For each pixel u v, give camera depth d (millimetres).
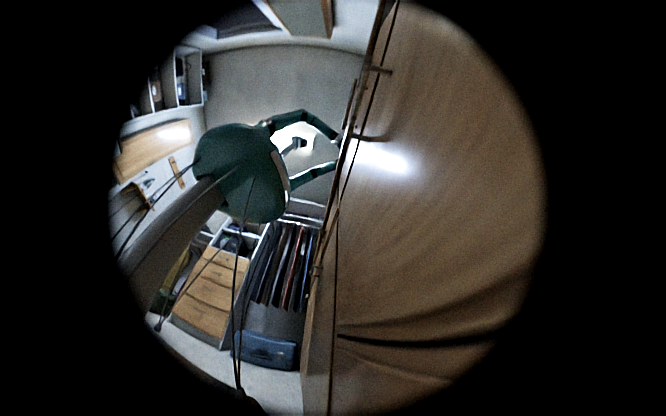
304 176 953
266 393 259
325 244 508
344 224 242
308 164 2110
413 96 73
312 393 131
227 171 441
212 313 736
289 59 1116
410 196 73
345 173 345
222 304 830
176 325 526
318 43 933
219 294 885
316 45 986
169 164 1149
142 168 696
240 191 504
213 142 370
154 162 826
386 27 122
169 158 1116
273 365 578
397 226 81
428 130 60
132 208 674
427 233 54
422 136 65
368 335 77
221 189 496
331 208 534
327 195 2496
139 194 733
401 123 91
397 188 89
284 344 734
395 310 58
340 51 1047
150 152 751
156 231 225
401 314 53
